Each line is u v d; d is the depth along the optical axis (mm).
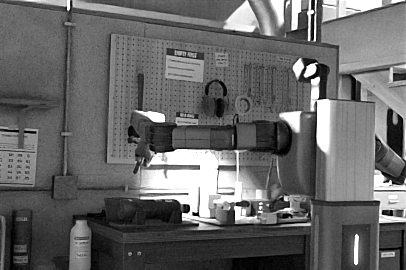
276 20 5839
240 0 6485
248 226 2546
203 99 3083
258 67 3265
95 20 2870
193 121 3081
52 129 2769
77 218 2738
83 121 2838
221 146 2177
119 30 2926
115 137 2884
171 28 3057
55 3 5389
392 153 2501
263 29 5885
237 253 2516
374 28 5254
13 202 2684
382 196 6376
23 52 2711
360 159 2111
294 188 2218
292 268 2898
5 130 2670
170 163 3019
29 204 2717
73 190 2763
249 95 3185
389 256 2920
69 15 2786
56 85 2780
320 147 2107
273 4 5823
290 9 6470
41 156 2744
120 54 2900
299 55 3432
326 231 2046
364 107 2121
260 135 2164
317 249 2075
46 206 2753
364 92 6882
